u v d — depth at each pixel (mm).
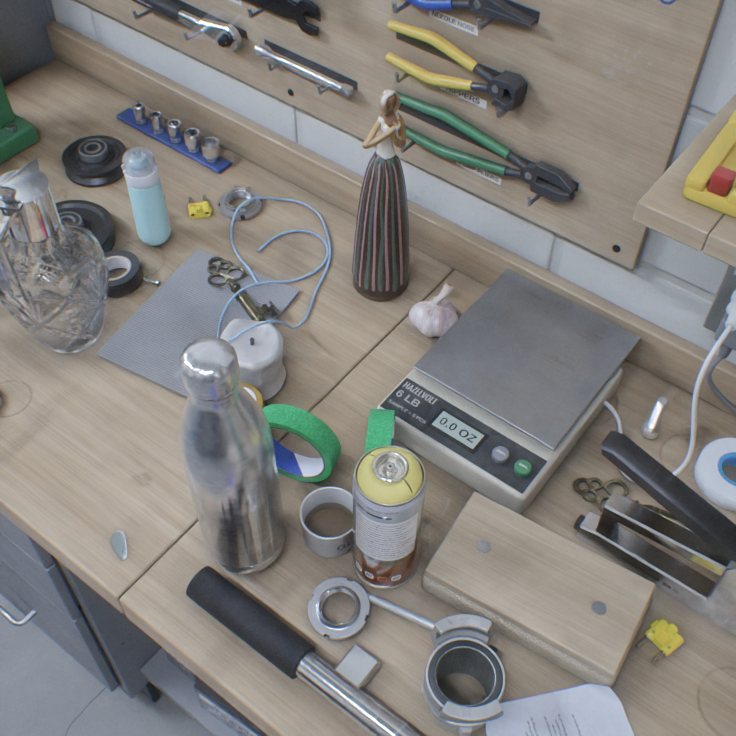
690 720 839
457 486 993
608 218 1010
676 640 876
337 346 1117
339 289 1178
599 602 865
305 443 1026
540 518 970
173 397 1064
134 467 1002
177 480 993
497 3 913
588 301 1089
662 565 905
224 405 732
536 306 1082
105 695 1745
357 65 1104
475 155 1075
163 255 1213
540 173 1011
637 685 859
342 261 1211
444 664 834
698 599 889
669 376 1081
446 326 1103
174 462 1007
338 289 1178
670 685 859
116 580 918
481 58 984
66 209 1237
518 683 858
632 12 845
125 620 1475
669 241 999
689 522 824
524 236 1130
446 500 982
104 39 1433
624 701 849
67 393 1065
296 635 853
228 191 1285
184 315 1139
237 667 863
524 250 1145
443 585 884
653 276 1047
